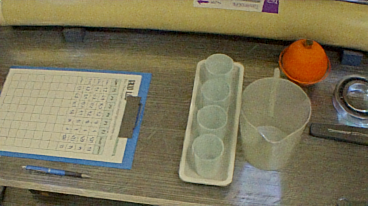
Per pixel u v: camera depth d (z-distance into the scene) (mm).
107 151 956
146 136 961
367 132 874
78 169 955
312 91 944
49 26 1135
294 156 892
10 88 1066
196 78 964
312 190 858
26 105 1038
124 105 995
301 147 897
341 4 892
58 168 964
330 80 949
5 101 1052
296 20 911
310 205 847
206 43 1037
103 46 1079
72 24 1061
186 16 969
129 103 993
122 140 961
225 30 974
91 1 1006
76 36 1080
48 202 1338
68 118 1005
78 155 963
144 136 962
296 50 880
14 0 1048
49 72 1066
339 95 907
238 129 935
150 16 990
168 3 967
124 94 1007
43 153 979
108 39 1085
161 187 910
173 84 1004
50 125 1005
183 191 900
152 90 1006
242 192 880
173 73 1016
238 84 944
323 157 881
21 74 1078
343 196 837
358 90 929
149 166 933
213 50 1025
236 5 934
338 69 957
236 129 901
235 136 895
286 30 930
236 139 893
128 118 978
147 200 898
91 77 1040
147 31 1077
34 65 1089
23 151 989
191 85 995
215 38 1039
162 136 956
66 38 1093
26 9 1049
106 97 1011
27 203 1347
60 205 1328
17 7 1051
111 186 928
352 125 898
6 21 1087
